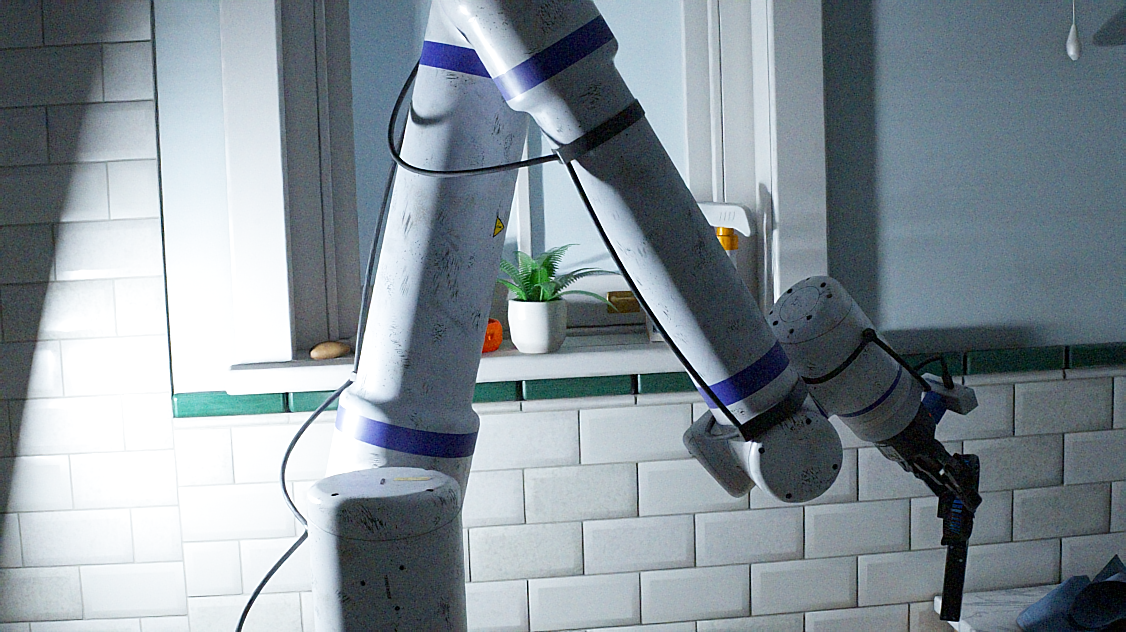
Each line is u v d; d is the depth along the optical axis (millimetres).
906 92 2349
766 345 1837
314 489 1803
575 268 2453
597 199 1807
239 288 2256
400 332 1922
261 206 2246
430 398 1930
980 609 2359
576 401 2341
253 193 2243
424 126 1908
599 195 1803
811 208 2334
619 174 1788
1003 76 2362
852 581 2422
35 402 2253
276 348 2272
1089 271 2414
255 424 2293
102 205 2231
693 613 2398
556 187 2435
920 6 2336
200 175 2250
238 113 2227
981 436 2418
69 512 2278
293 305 2347
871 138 2351
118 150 2223
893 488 2410
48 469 2265
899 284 2382
